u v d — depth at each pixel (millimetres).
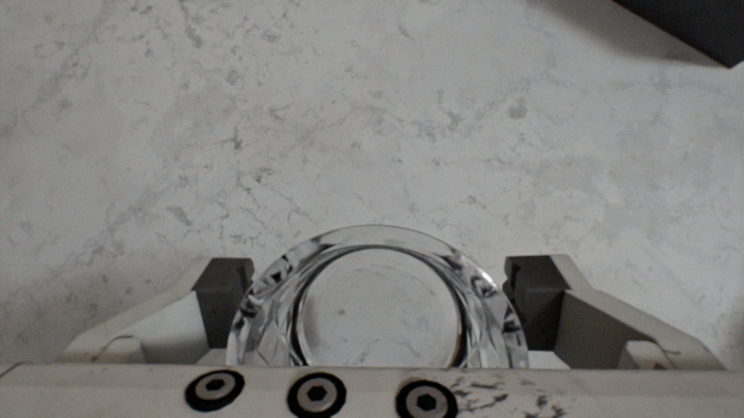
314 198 299
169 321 98
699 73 290
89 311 299
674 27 289
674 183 280
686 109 287
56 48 337
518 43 305
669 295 269
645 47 296
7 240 314
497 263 281
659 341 79
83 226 310
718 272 269
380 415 59
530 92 298
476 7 312
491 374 65
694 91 289
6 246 313
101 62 331
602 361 91
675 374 63
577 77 297
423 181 294
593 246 278
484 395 61
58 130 325
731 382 61
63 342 297
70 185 316
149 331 94
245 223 300
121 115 322
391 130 302
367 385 64
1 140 328
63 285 304
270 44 321
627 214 279
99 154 319
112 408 62
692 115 286
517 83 300
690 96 288
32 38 340
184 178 310
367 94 308
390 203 294
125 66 329
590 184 284
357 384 64
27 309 304
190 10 332
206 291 102
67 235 310
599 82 295
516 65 302
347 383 64
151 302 98
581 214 282
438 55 309
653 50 296
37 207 316
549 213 284
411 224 290
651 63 294
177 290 103
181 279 107
